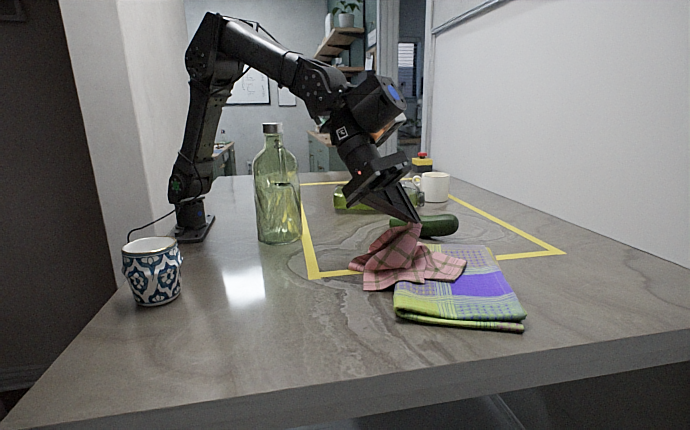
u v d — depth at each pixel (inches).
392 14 98.90
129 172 35.86
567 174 34.15
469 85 50.49
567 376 17.75
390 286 22.53
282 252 28.08
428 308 18.62
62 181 56.58
